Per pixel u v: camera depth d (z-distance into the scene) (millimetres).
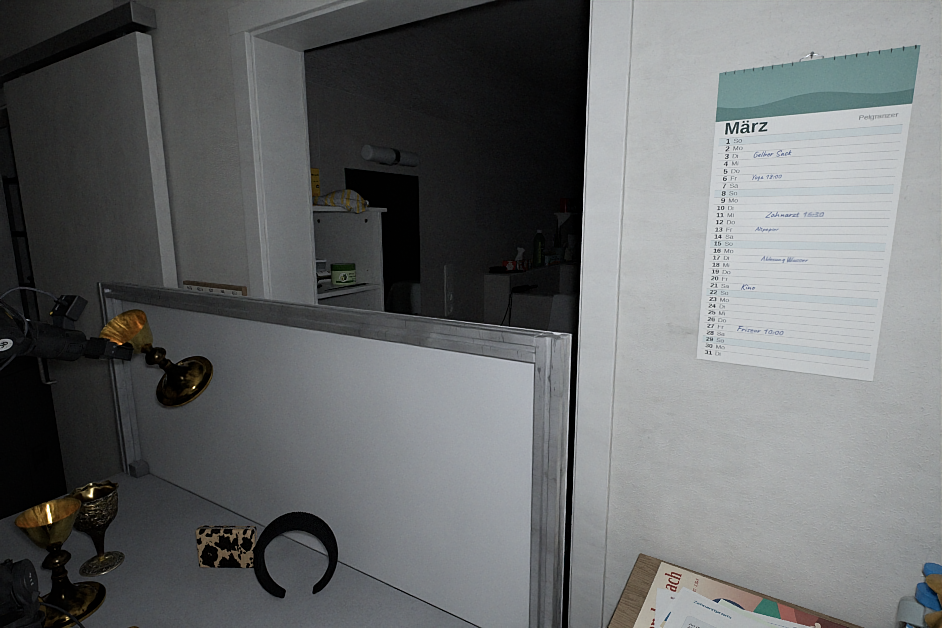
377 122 2253
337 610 968
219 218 1357
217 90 1279
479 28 2519
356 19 1087
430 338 834
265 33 1166
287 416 1122
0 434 1990
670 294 776
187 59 1325
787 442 722
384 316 893
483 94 3010
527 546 845
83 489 1094
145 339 1011
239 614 959
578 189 4518
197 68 1309
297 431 1112
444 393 886
